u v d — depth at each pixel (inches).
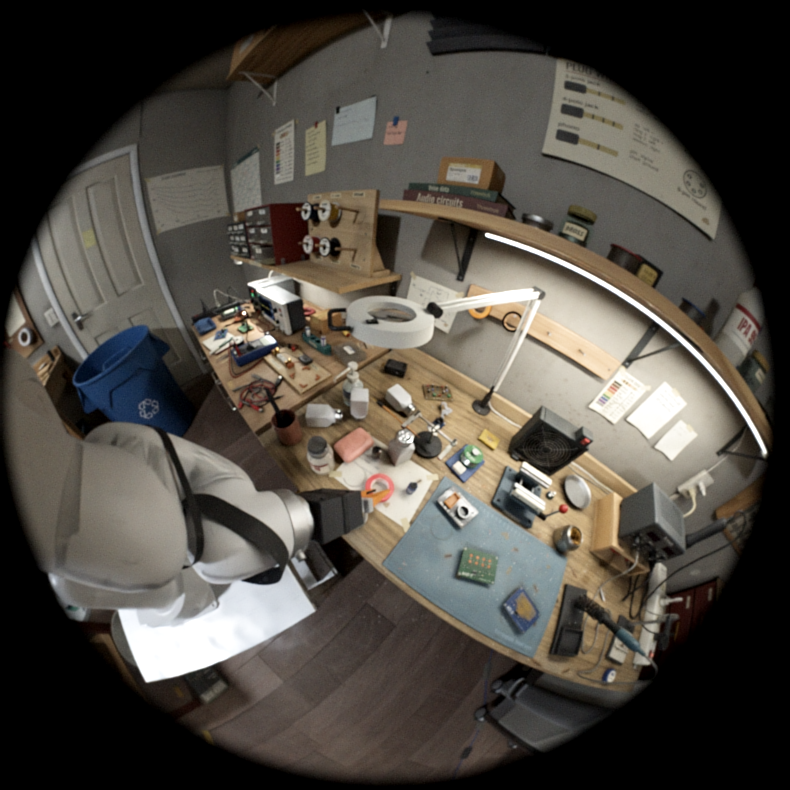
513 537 14.94
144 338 31.25
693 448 9.40
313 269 23.68
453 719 12.59
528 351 20.22
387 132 14.19
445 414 24.59
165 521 2.84
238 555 4.43
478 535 15.11
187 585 7.37
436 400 26.08
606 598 9.59
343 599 30.18
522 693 11.34
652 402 12.39
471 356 25.46
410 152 14.89
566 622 8.84
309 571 26.44
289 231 23.03
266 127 19.91
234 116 20.04
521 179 11.39
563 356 17.79
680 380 9.50
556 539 14.19
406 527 15.37
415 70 7.24
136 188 17.84
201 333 30.86
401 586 12.20
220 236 46.07
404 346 11.69
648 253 7.80
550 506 17.11
